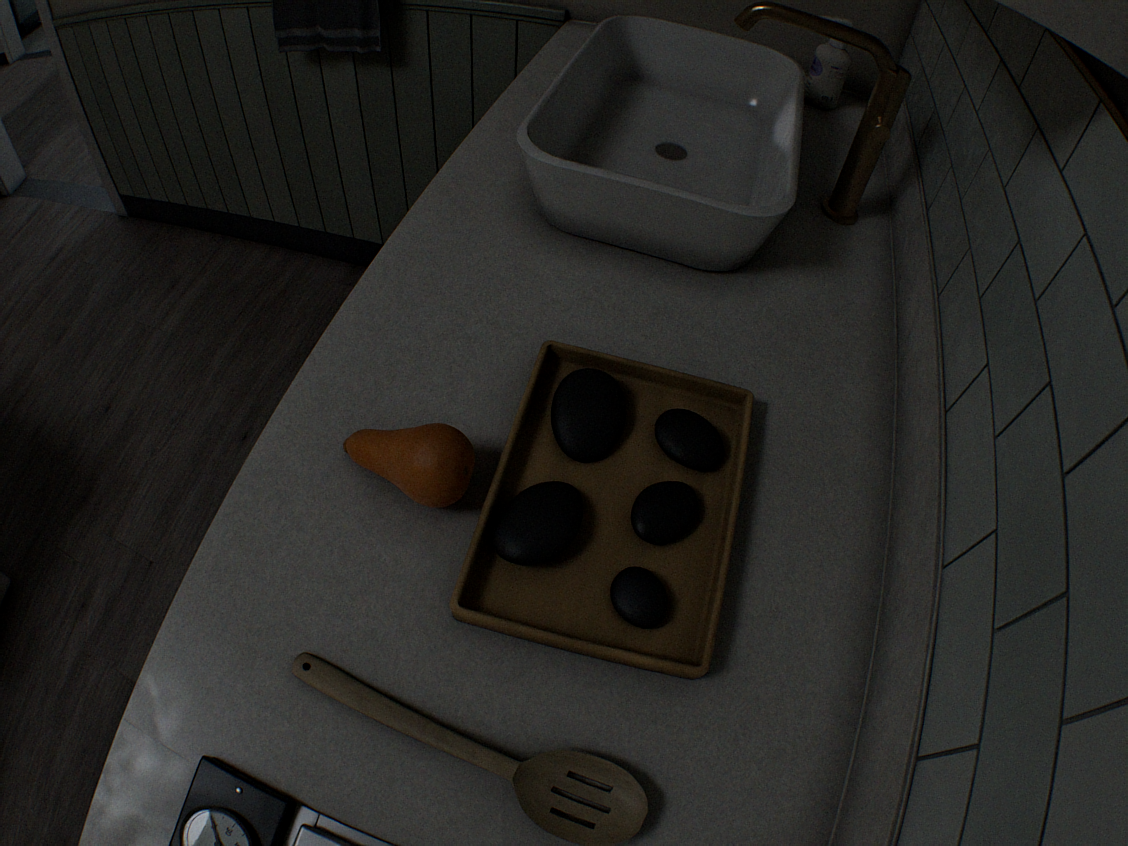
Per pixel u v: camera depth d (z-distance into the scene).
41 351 1.645
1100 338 0.305
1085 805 0.191
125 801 0.390
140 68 1.367
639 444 0.595
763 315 0.697
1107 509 0.266
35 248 1.895
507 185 0.784
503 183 0.786
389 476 0.537
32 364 1.617
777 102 0.864
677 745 0.464
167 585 1.323
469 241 0.728
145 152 1.662
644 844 0.421
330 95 1.350
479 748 0.437
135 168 1.737
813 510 0.577
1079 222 0.343
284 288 1.805
